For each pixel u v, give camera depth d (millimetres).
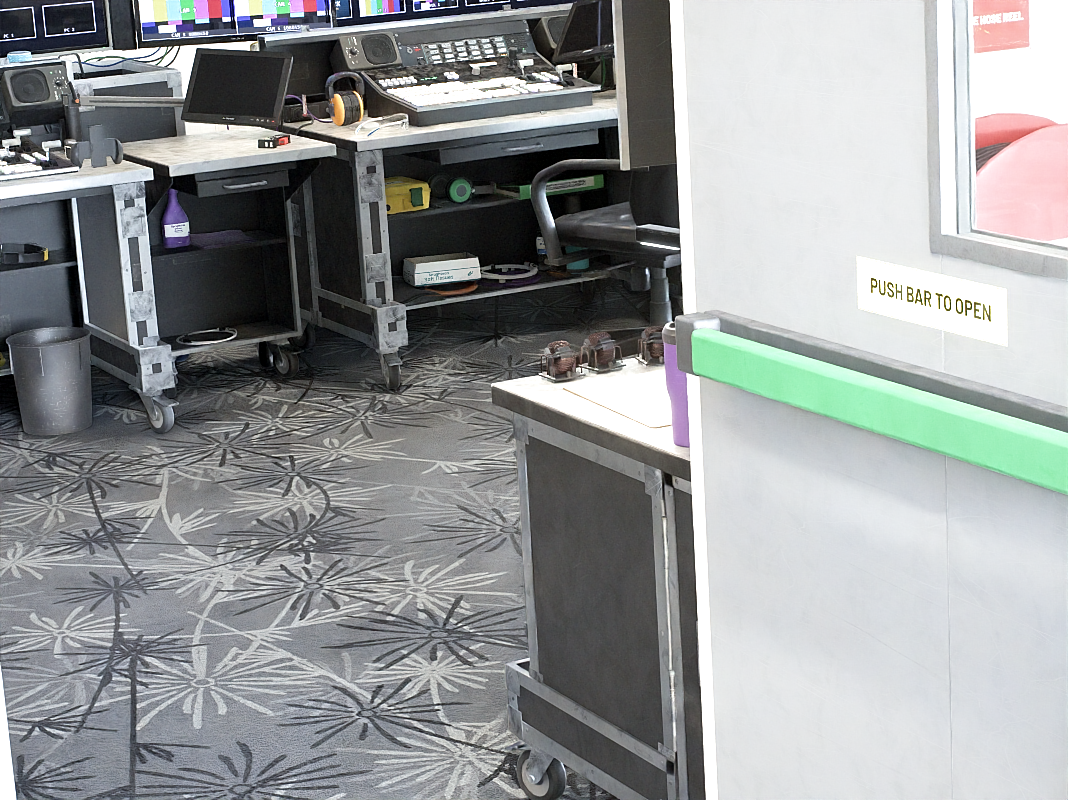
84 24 7728
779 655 2990
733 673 3096
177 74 7627
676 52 3046
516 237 8243
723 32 2872
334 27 7847
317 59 7786
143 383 6860
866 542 2782
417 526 5875
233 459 6599
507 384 3991
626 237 6857
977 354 2542
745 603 3042
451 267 7935
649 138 3687
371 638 5095
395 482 6274
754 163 2859
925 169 2569
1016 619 2558
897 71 2584
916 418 2533
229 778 4394
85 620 5324
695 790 3649
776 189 2827
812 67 2722
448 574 5491
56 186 6669
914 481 2679
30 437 6976
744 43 2836
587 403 3833
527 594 4043
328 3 7829
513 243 8241
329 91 7410
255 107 7282
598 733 3892
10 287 7441
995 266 2492
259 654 5039
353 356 7769
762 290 2889
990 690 2618
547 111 7518
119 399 7376
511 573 5471
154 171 6938
